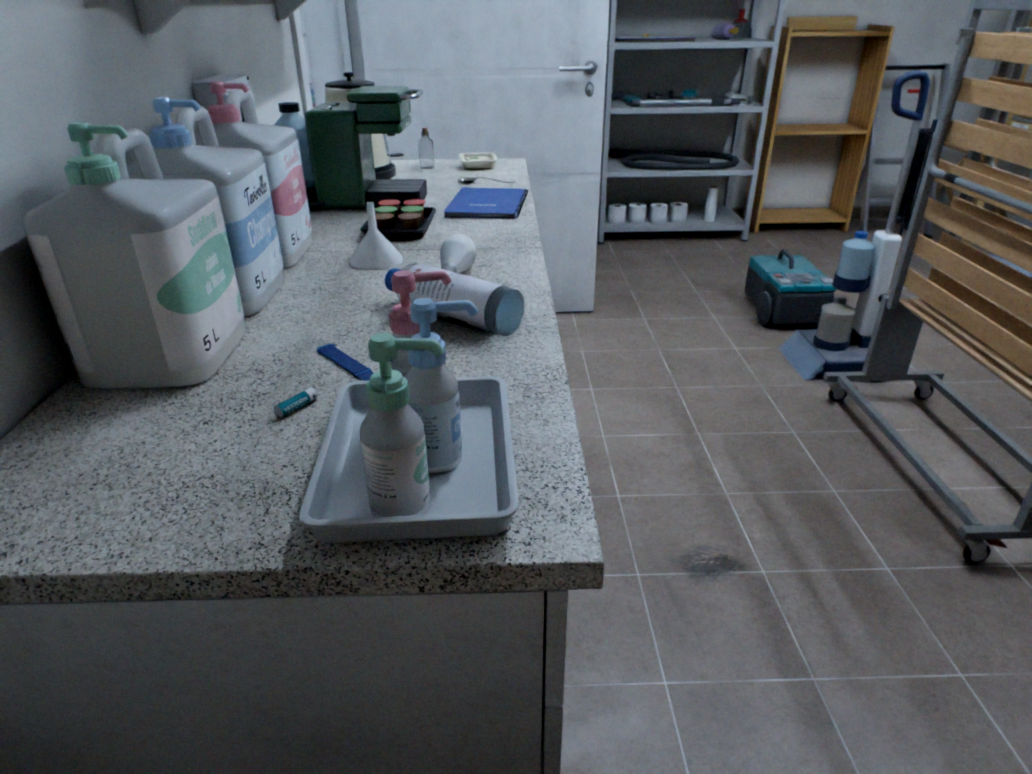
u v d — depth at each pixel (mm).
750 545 1870
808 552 1844
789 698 1462
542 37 2680
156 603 562
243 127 1069
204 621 573
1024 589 1722
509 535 579
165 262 735
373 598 564
